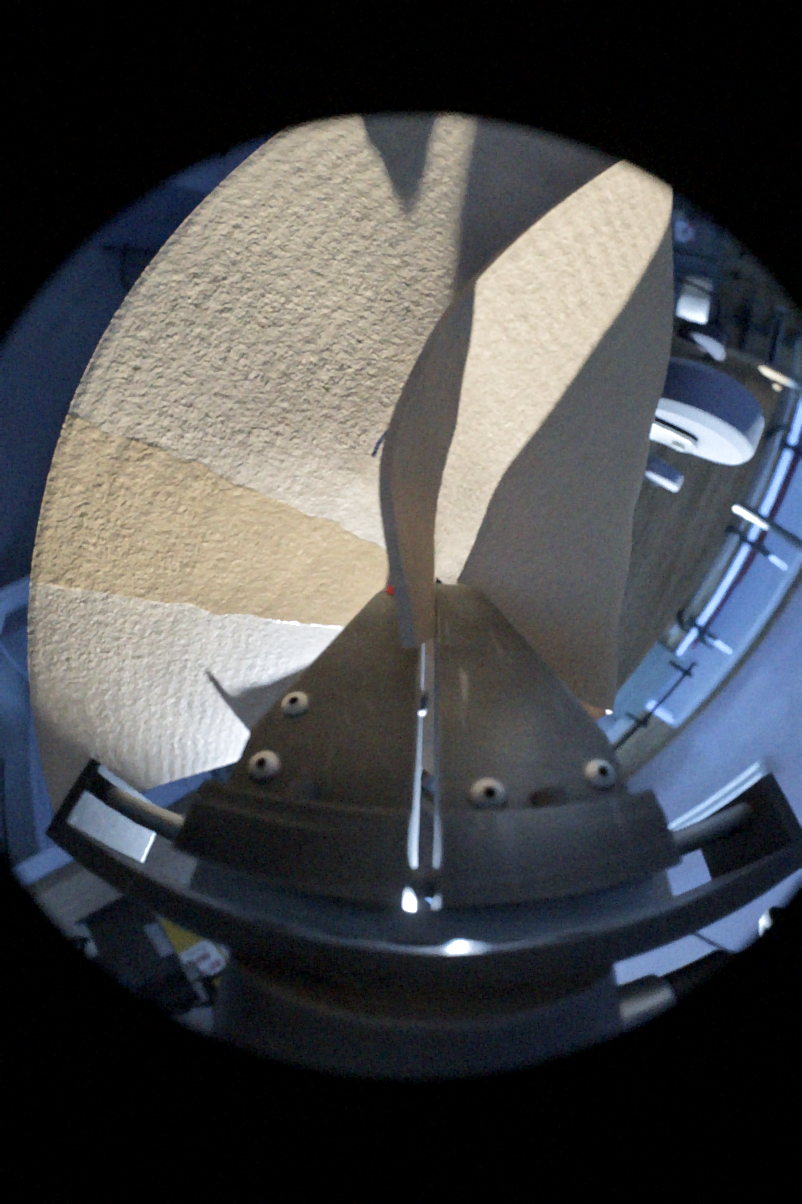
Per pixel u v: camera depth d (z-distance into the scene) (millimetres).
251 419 71
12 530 348
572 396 73
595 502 101
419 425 62
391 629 79
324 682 64
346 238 51
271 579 106
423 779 657
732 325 1118
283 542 100
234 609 103
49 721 53
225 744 128
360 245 54
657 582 487
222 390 62
